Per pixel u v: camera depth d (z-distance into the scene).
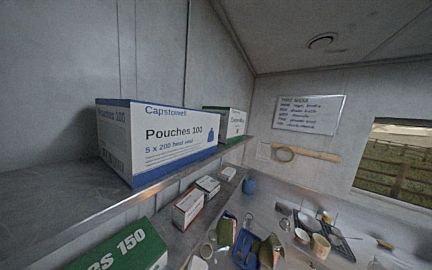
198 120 0.306
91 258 0.279
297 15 0.623
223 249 0.821
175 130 0.241
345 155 1.102
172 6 0.412
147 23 0.355
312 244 0.874
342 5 0.549
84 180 0.196
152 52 0.382
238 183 0.777
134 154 0.177
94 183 0.191
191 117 0.279
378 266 0.816
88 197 0.161
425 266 0.847
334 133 1.121
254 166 1.630
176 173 0.248
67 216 0.132
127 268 0.268
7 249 0.099
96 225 0.140
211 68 0.675
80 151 0.280
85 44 0.258
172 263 0.333
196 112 0.293
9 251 0.098
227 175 0.780
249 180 1.445
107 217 0.149
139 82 0.364
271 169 1.502
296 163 1.337
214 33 0.643
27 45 0.203
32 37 0.205
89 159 0.270
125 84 0.334
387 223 0.983
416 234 0.905
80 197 0.160
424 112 0.849
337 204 1.154
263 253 0.763
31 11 0.200
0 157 0.199
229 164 1.075
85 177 0.204
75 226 0.125
